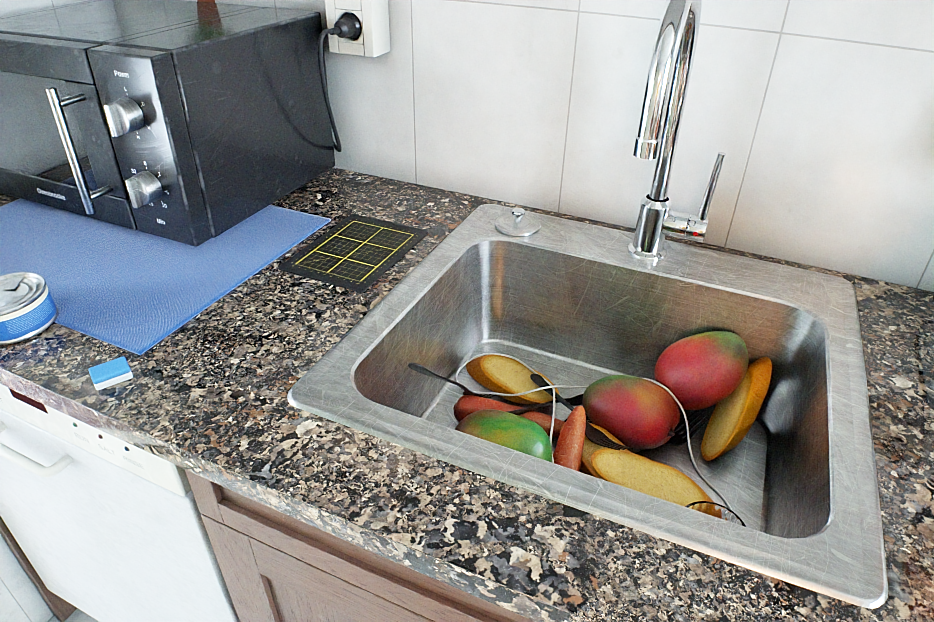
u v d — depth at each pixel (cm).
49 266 81.8
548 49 85.9
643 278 84.1
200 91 76.8
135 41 75.5
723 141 82.6
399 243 88.3
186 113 75.8
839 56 72.2
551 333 94.2
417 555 48.6
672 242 89.7
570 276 88.5
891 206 77.9
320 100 99.1
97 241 87.6
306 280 80.2
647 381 78.0
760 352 81.9
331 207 98.1
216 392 62.5
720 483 75.6
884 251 81.0
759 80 77.1
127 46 74.1
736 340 78.5
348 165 110.4
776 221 84.9
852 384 64.6
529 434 68.1
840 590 45.1
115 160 81.1
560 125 90.8
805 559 47.5
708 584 46.0
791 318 78.0
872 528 49.7
